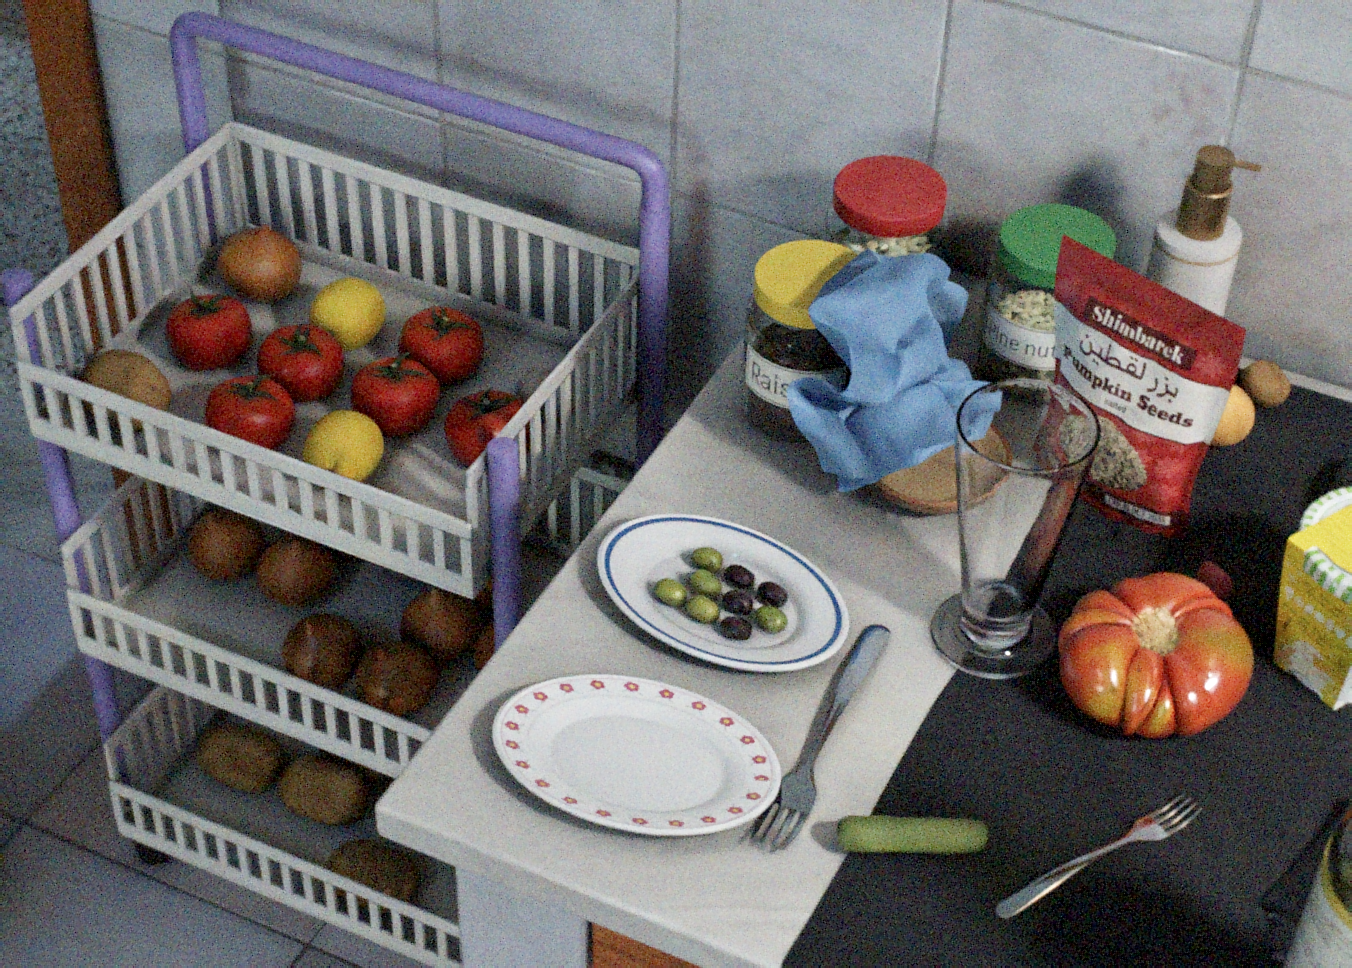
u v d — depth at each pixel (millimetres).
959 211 1785
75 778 2419
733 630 1516
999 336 1678
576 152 1916
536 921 1524
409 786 1436
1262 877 1403
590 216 1953
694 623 1533
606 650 1521
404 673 2017
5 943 2271
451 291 2031
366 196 2054
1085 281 1546
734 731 1456
